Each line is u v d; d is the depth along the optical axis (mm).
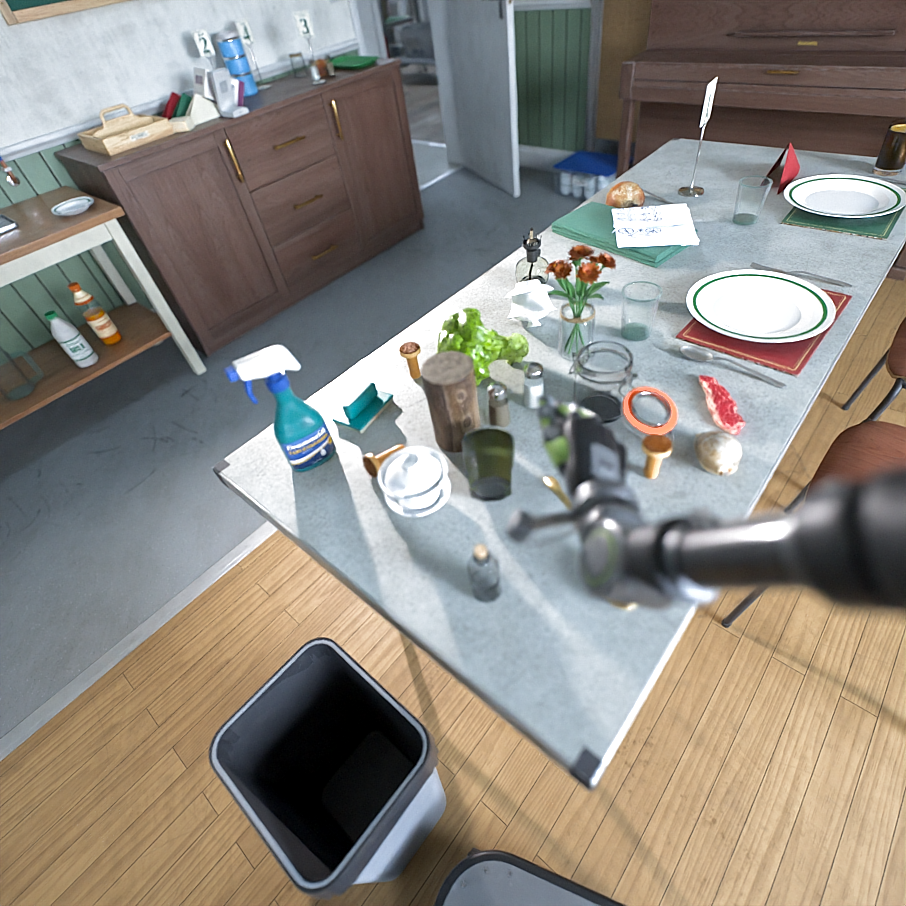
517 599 666
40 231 1817
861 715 1165
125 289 2453
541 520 452
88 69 2106
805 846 1023
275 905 1059
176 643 1491
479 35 3064
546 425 555
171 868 1123
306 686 994
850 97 2012
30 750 1332
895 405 1785
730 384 893
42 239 1771
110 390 2432
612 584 397
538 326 1083
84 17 2035
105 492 1959
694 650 1305
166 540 1761
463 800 1145
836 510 250
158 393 2368
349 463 872
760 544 296
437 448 871
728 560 315
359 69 2548
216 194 2241
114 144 1947
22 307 2255
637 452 812
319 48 2763
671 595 359
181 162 2090
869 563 235
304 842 859
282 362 742
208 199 2225
